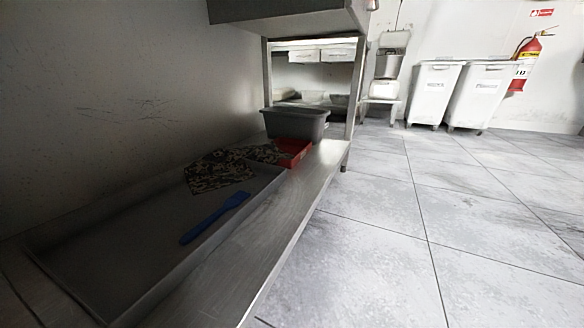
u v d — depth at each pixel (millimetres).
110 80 526
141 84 595
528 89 2055
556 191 975
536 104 2073
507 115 2204
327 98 2985
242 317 274
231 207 491
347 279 535
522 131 2135
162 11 608
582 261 595
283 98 2660
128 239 398
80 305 269
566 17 1771
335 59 2134
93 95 500
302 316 450
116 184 585
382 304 476
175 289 309
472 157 1391
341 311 461
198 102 792
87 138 506
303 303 476
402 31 1967
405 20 2254
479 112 1809
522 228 727
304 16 623
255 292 306
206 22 754
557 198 917
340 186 994
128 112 578
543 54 1917
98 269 335
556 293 504
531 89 2045
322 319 445
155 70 623
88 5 461
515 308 470
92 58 485
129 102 575
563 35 1819
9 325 259
